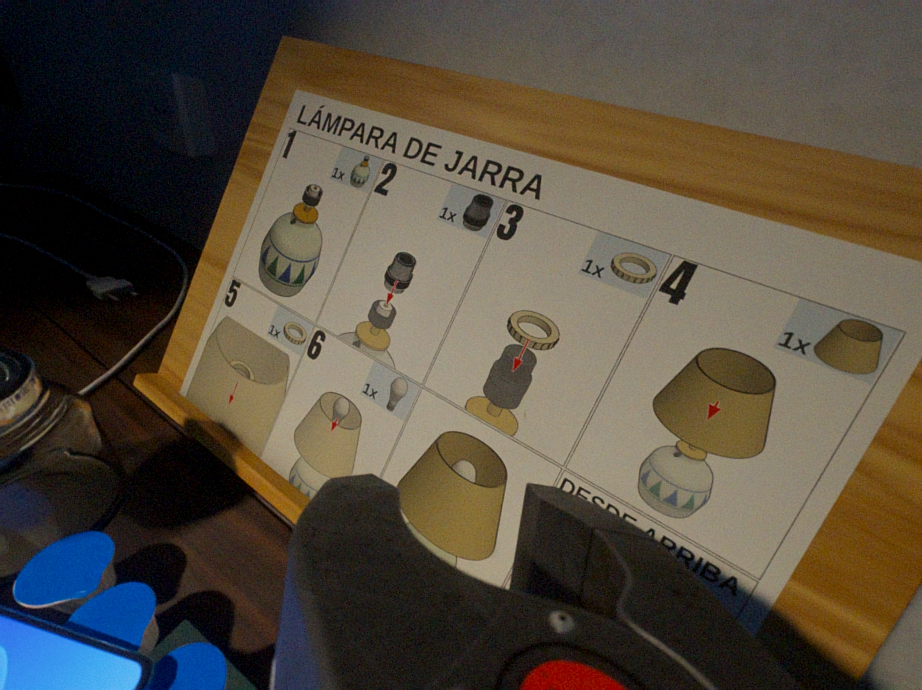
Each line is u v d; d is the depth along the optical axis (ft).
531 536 0.399
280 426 0.921
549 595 0.352
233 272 1.011
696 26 0.660
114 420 1.017
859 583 0.534
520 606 0.201
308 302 0.913
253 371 0.964
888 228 0.544
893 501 0.526
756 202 0.603
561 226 0.708
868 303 0.545
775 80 0.639
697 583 0.246
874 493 0.533
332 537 0.241
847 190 0.563
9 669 0.514
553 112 0.729
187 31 1.316
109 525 0.805
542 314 0.711
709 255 0.620
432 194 0.810
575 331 0.688
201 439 0.950
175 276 1.676
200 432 0.953
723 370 0.603
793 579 0.560
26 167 2.787
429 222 0.809
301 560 0.215
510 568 0.703
